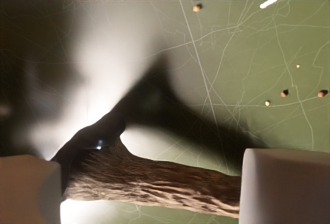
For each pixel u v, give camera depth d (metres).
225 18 0.142
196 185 0.157
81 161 0.149
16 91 0.184
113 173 0.155
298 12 0.134
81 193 0.155
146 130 0.175
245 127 0.161
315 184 0.069
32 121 0.191
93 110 0.177
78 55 0.166
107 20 0.155
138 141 0.179
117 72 0.165
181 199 0.157
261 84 0.150
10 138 0.200
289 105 0.151
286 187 0.075
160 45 0.154
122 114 0.165
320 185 0.068
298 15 0.135
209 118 0.163
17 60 0.175
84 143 0.144
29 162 0.075
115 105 0.173
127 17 0.152
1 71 0.181
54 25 0.162
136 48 0.157
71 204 0.212
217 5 0.140
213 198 0.157
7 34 0.170
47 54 0.170
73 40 0.163
